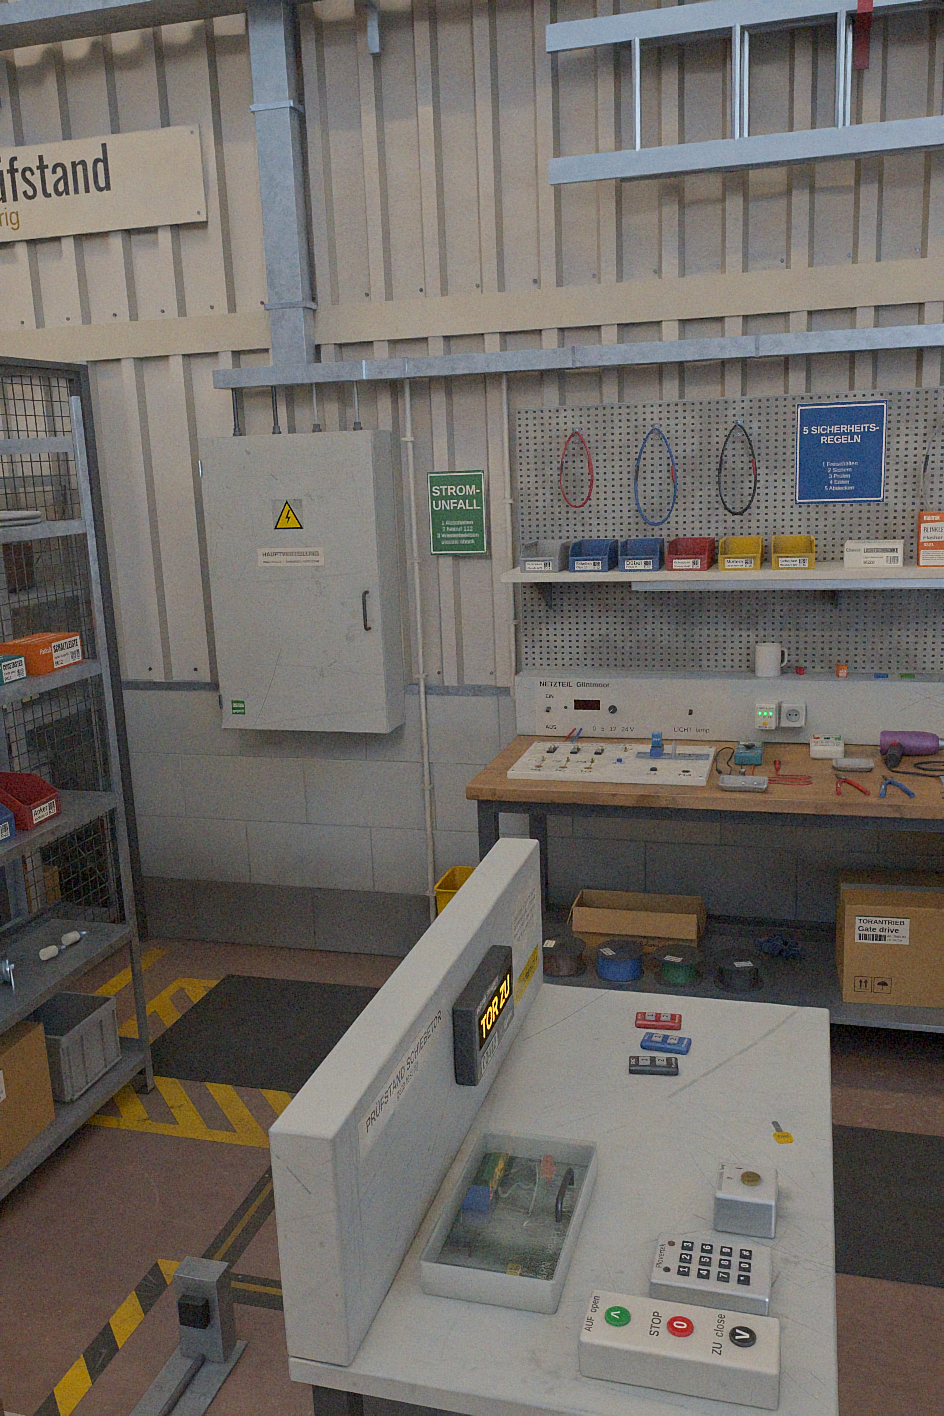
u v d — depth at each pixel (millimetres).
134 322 4113
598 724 3798
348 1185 1170
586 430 3737
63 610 4453
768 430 3588
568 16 3553
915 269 3414
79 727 4233
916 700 3513
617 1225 1388
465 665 4096
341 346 3966
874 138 3250
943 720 3505
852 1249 2693
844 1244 2711
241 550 3987
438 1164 1460
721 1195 1358
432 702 4121
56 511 4368
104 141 3987
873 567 3413
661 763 3391
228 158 3933
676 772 3292
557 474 3793
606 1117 1613
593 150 3616
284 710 4075
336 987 4135
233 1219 2894
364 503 3831
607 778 3296
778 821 3150
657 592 3788
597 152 3597
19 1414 2325
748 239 3552
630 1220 1396
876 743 3573
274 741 4325
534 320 3740
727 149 3357
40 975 3100
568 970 3651
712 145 3365
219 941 4584
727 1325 1162
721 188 3541
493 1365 1183
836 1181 2942
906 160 3392
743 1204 1351
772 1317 1232
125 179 3996
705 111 3507
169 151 3933
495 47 3622
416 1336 1226
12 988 3029
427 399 3927
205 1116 3362
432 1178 1437
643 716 3751
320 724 4049
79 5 3665
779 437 3584
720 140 3356
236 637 4064
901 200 3418
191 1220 2902
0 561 3880
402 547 4049
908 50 3331
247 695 4101
